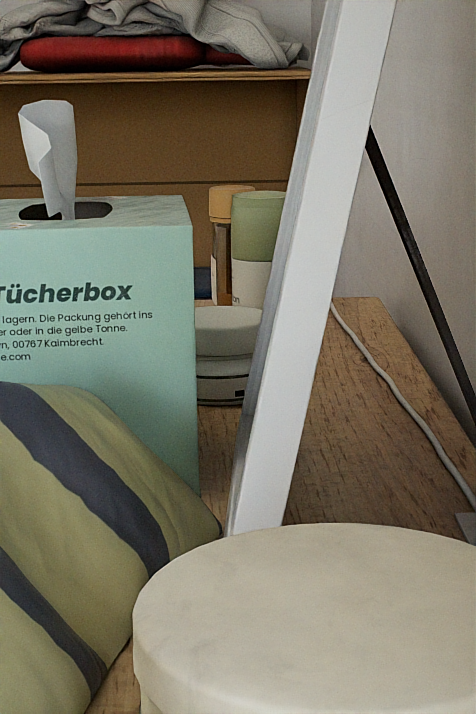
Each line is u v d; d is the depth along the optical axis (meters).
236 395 0.676
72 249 0.506
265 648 0.260
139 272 0.511
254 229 0.773
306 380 0.389
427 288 0.464
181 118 1.849
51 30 1.592
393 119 0.985
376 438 0.619
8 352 0.514
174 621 0.273
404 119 0.926
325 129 0.369
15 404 0.437
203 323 0.679
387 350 0.797
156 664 0.259
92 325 0.515
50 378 0.519
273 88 1.840
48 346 0.515
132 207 0.564
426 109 0.826
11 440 0.429
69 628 0.383
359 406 0.674
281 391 0.390
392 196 0.456
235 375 0.673
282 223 0.569
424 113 0.834
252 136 1.858
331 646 0.260
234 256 0.788
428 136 0.820
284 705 0.239
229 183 1.875
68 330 0.514
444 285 0.771
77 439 0.443
